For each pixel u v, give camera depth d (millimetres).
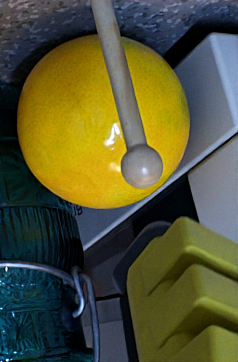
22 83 421
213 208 382
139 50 367
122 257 135
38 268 374
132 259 133
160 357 114
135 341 125
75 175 360
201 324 113
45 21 372
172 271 122
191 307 112
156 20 392
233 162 369
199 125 389
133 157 249
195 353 106
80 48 364
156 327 117
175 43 417
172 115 362
